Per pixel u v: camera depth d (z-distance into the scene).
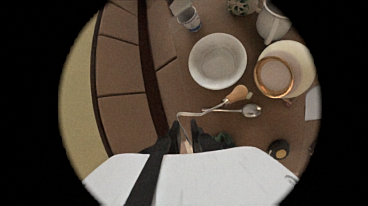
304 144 0.122
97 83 0.371
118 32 0.485
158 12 0.644
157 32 0.690
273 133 0.174
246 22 0.156
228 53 0.189
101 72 0.392
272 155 0.162
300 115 0.129
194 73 0.209
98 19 0.329
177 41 0.279
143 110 0.647
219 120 0.253
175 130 0.086
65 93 0.238
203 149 0.054
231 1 0.124
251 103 0.199
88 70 0.358
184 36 0.261
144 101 0.670
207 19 0.207
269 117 0.177
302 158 0.123
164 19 0.621
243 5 0.118
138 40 0.675
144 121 0.634
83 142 0.289
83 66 0.327
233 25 0.176
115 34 0.464
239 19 0.163
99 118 0.384
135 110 0.586
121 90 0.511
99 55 0.374
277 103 0.162
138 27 0.716
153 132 0.683
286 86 0.087
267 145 0.184
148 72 0.800
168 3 0.611
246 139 0.217
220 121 0.252
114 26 0.447
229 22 0.179
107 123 0.397
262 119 0.188
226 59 0.204
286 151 0.140
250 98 0.198
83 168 0.243
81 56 0.308
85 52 0.328
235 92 0.144
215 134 0.267
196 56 0.207
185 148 1.360
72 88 0.273
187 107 0.651
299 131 0.132
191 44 0.254
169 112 0.756
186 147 1.344
